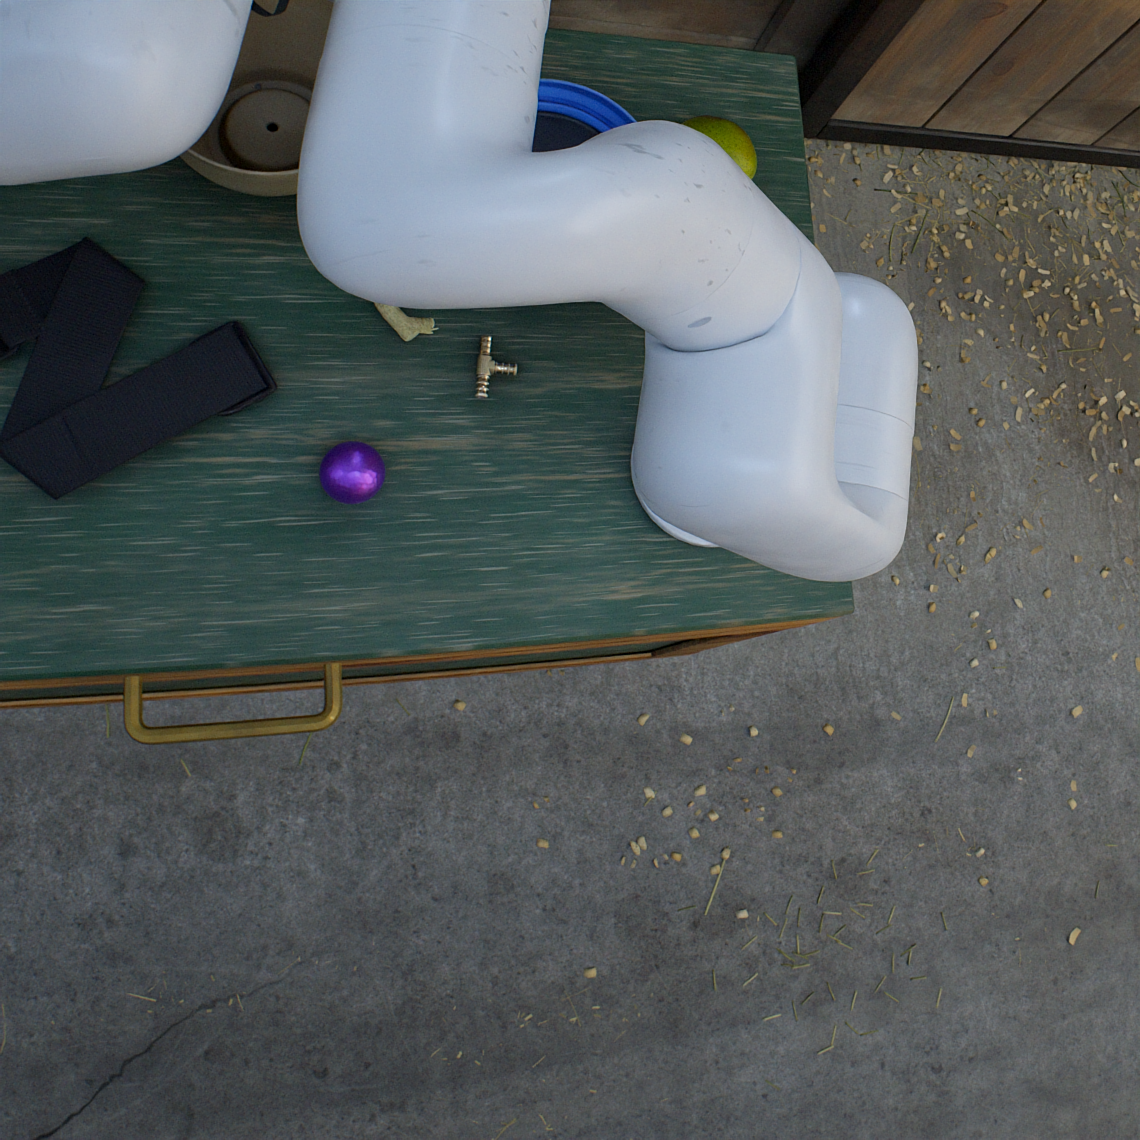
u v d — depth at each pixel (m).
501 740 1.261
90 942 1.019
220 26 0.376
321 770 1.169
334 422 0.793
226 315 0.781
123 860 1.056
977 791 1.494
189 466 0.741
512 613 0.808
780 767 1.392
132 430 0.716
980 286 1.750
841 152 1.715
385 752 1.203
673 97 0.997
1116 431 1.778
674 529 0.870
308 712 1.181
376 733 1.205
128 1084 0.992
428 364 0.836
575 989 1.209
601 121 0.950
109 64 0.339
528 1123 1.142
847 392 0.633
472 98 0.416
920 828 1.444
